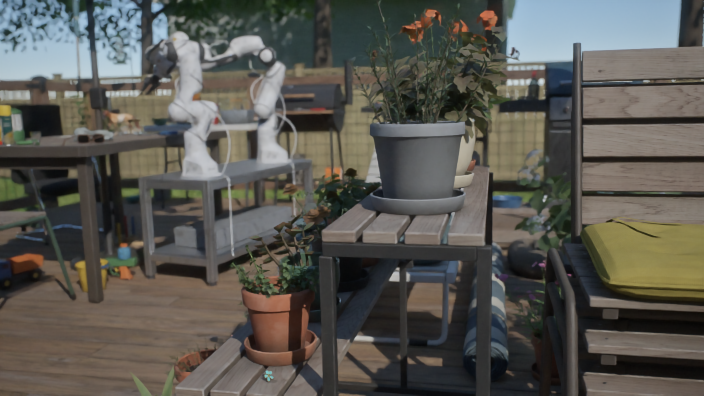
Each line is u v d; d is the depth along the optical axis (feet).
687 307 3.042
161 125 18.064
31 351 7.687
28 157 9.429
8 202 17.218
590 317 3.572
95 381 6.804
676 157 4.415
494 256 10.233
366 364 7.090
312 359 3.546
